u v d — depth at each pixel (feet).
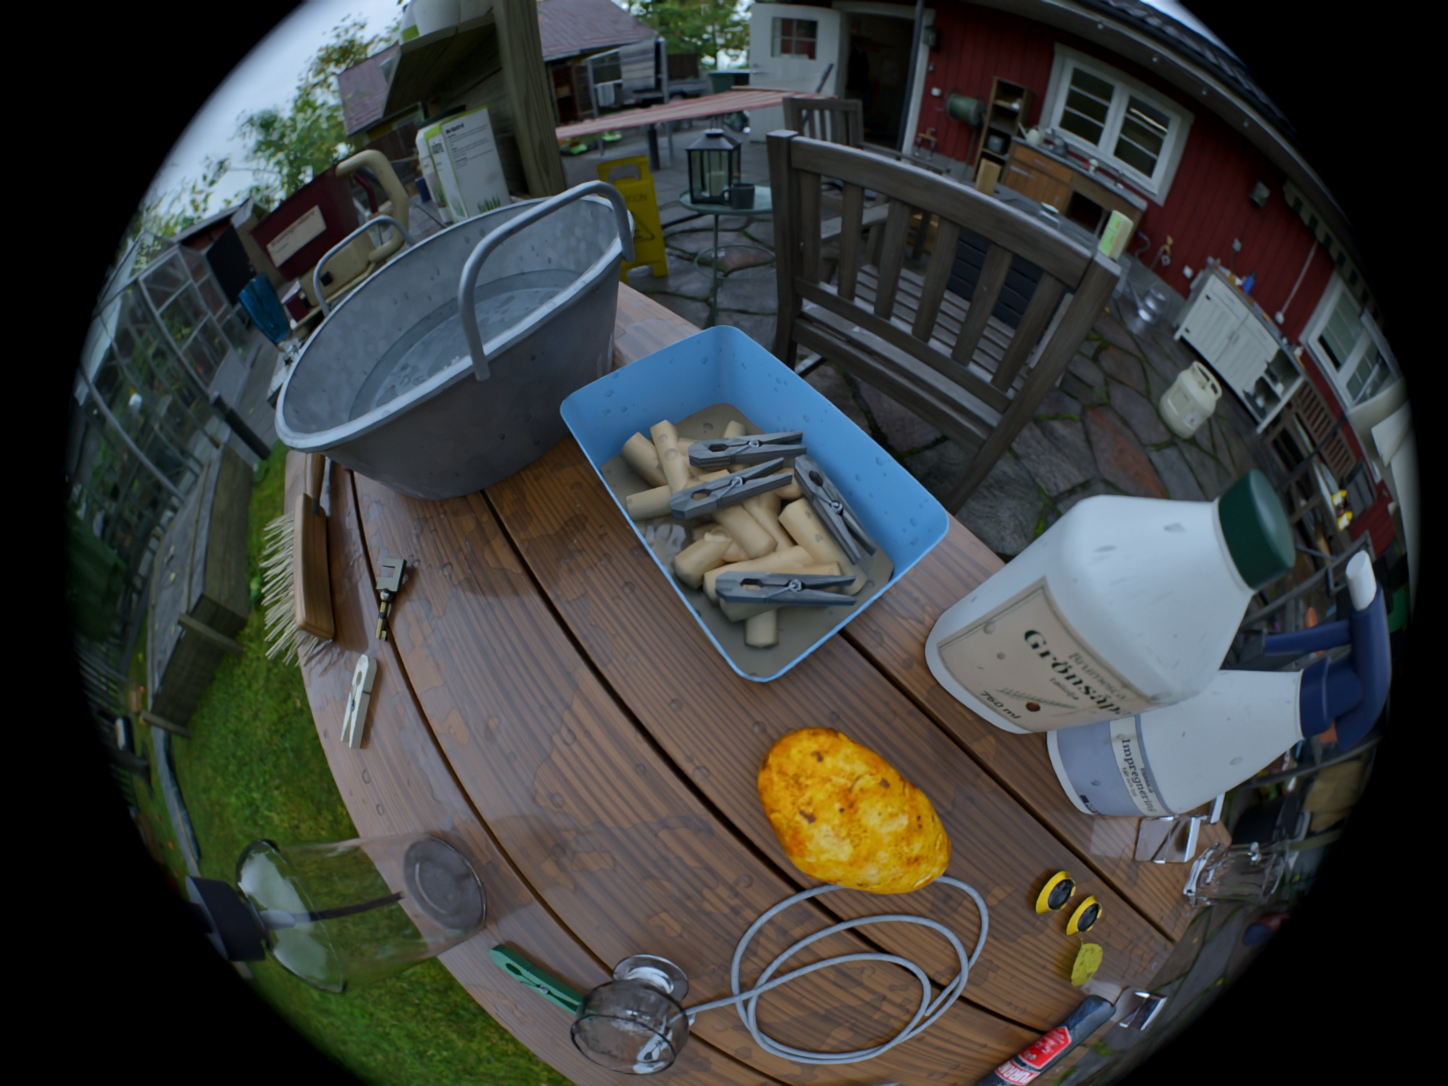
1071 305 1.467
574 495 0.953
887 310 2.554
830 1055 0.311
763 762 0.560
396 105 1.301
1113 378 5.300
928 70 7.360
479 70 1.021
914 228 6.873
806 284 2.873
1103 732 0.494
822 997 0.417
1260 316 3.775
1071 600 0.373
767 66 9.428
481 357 0.568
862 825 0.459
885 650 0.778
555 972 0.424
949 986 0.387
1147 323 6.930
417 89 1.163
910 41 11.002
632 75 7.924
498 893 0.508
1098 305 1.337
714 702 0.733
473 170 1.174
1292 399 3.958
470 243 1.121
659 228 5.441
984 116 7.201
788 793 0.499
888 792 0.493
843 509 0.761
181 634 1.766
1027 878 0.507
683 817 0.625
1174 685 0.287
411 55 0.505
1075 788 0.555
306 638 0.703
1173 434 4.757
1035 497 4.011
